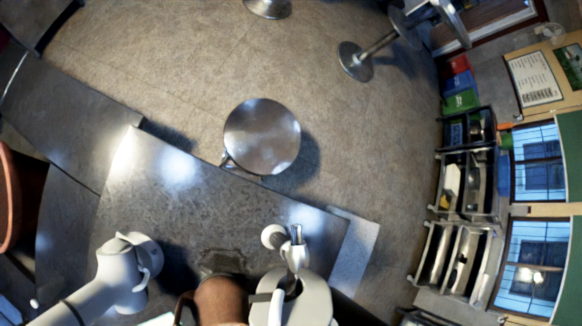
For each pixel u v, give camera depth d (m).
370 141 1.574
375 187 1.554
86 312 0.090
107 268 0.164
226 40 1.136
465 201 1.463
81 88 0.427
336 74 1.493
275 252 0.411
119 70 0.827
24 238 0.315
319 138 1.360
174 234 0.328
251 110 0.706
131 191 0.299
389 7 0.992
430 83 2.307
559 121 0.746
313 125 1.350
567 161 0.623
